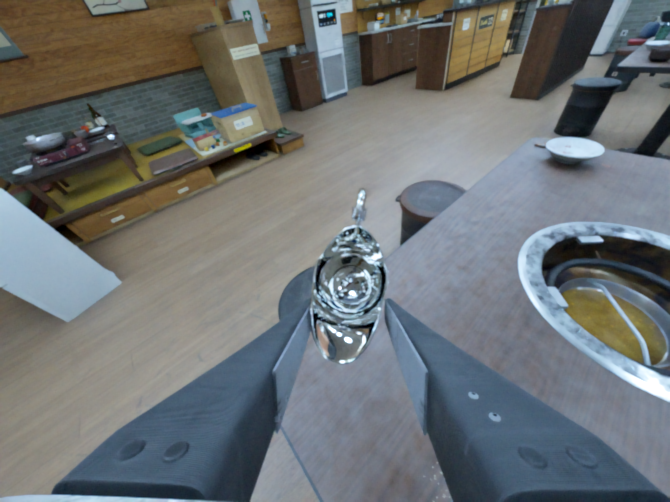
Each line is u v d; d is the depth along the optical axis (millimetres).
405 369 105
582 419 300
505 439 50
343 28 4482
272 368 82
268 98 3044
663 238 476
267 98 3036
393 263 530
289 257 1624
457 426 58
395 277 502
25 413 1100
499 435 51
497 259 499
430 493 273
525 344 373
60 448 977
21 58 2406
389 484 283
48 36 2464
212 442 51
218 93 3499
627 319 439
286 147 2940
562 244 531
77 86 2751
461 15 3498
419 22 5108
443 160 2312
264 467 852
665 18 3707
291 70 3937
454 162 2253
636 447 274
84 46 2649
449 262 511
